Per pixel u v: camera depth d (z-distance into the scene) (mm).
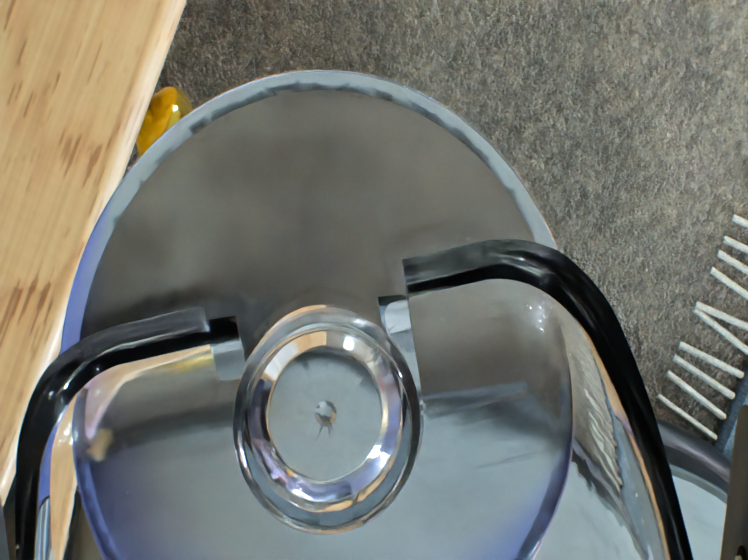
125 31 398
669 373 1033
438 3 977
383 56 979
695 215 1018
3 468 416
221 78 972
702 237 1022
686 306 1029
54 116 400
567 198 1008
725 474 1020
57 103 400
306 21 971
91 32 397
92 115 401
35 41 396
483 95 990
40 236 405
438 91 987
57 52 397
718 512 953
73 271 408
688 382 1039
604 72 995
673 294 1027
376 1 973
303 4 969
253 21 968
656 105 1002
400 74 983
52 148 402
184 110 636
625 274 1021
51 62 398
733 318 1030
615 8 988
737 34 999
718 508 961
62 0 395
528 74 991
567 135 1000
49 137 401
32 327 410
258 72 974
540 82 992
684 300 1028
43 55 397
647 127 1005
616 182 1009
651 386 1037
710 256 1024
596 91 997
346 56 977
